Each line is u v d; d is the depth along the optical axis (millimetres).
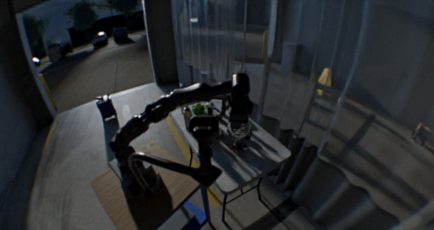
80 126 2518
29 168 1581
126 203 737
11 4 1019
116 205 719
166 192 811
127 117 2726
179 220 1122
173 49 3598
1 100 1327
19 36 1488
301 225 1248
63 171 1662
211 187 1647
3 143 1275
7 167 1252
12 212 939
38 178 1480
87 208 1316
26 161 1681
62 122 2640
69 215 1198
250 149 1076
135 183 656
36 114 2416
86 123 2595
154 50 3276
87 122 2622
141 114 575
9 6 1008
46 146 2028
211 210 1436
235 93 429
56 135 2287
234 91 422
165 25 3186
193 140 1154
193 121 342
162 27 3179
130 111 2891
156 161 428
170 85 3808
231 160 1003
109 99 2498
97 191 772
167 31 3287
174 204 756
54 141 2148
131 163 488
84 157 1909
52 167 1685
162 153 1044
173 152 2056
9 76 1552
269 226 1280
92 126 2516
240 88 408
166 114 542
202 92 442
